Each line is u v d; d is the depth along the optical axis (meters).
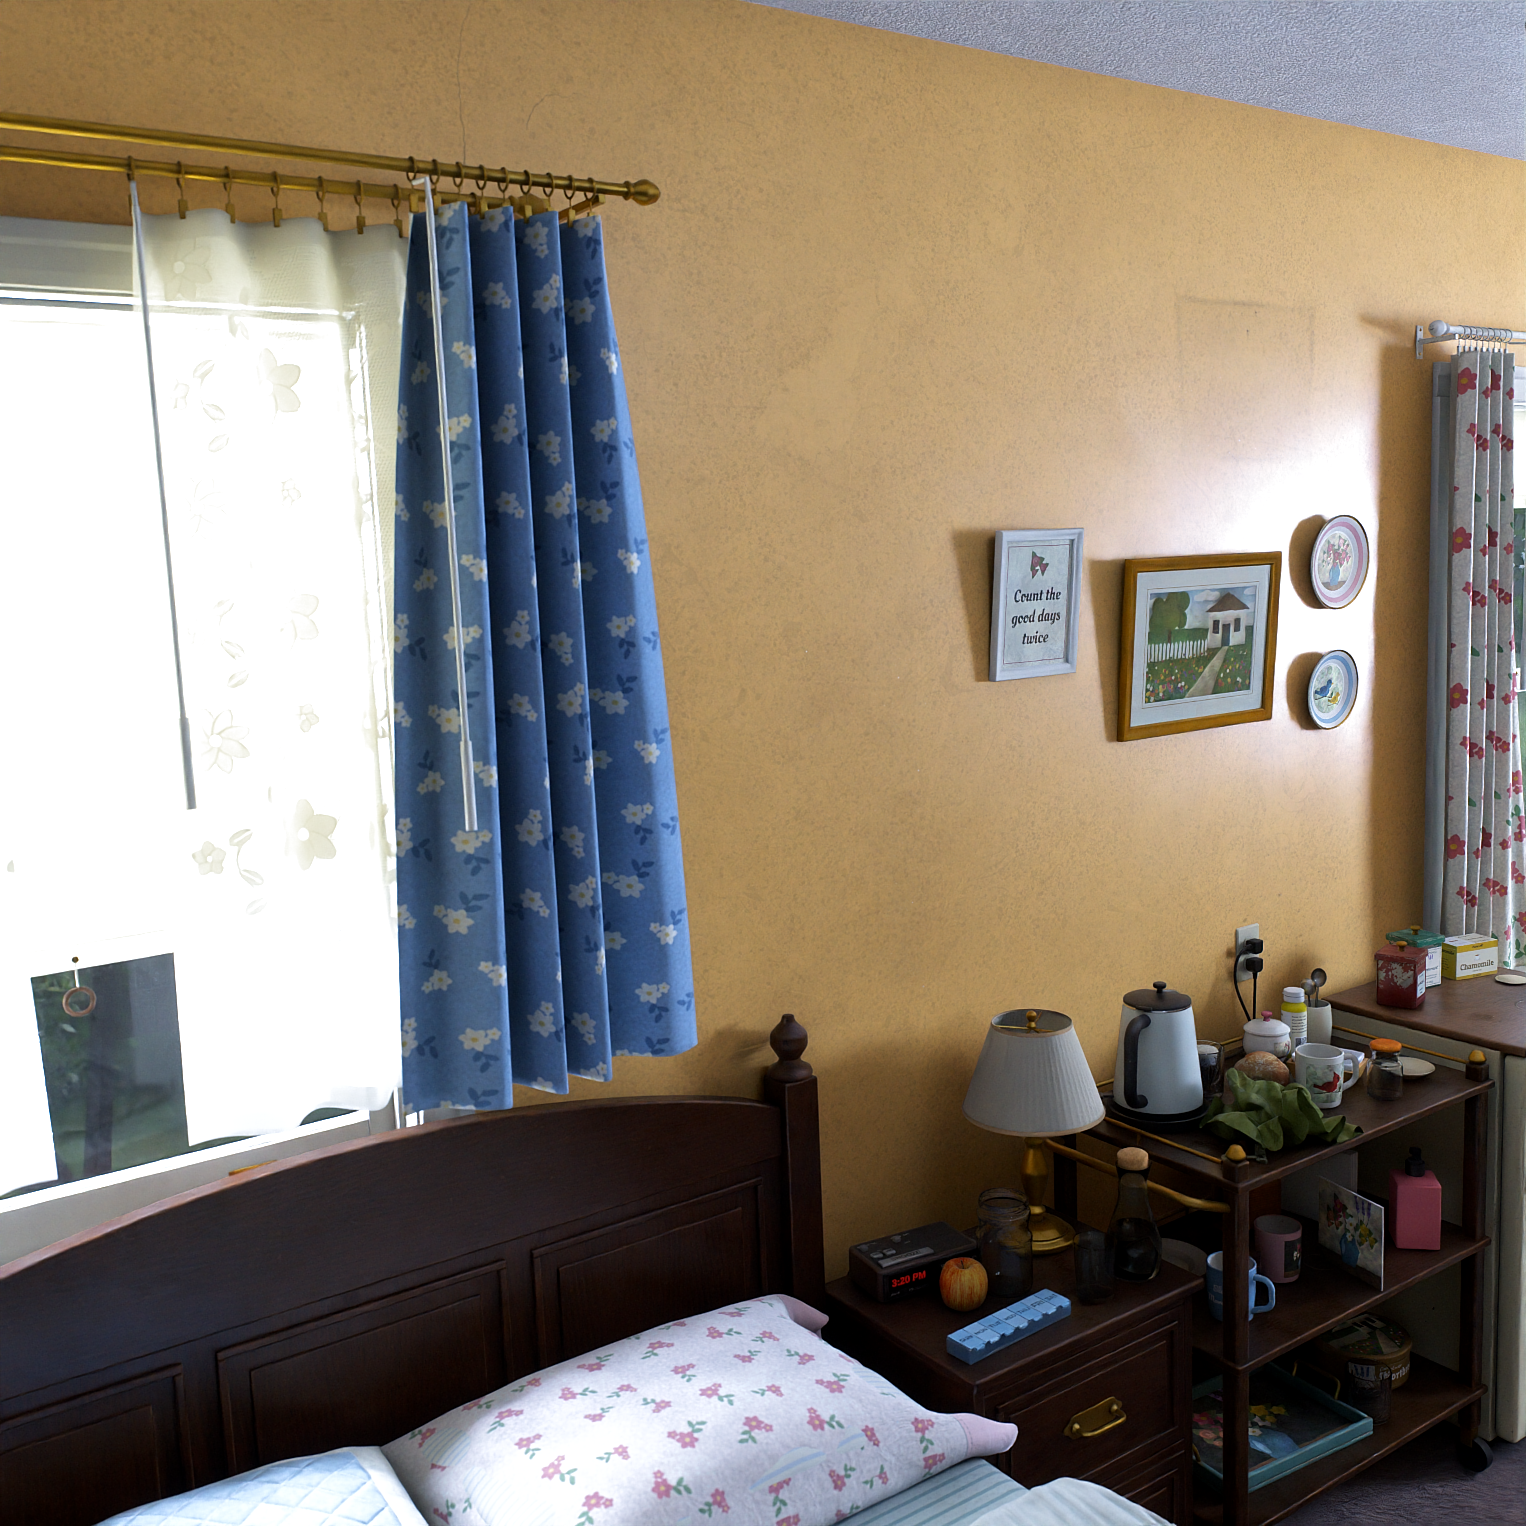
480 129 2.042
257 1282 1.943
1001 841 2.710
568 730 1.991
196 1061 1.872
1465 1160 2.867
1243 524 3.014
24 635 1.783
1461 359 3.235
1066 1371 2.313
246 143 1.705
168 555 1.767
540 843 1.960
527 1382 2.036
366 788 2.036
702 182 2.245
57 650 1.804
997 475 2.629
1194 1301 2.684
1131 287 2.777
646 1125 2.261
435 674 1.915
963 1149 2.723
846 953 2.529
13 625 1.775
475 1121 2.102
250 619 1.824
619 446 1.969
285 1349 1.983
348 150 1.944
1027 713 2.720
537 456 1.960
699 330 2.264
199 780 1.911
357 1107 1.973
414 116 1.989
